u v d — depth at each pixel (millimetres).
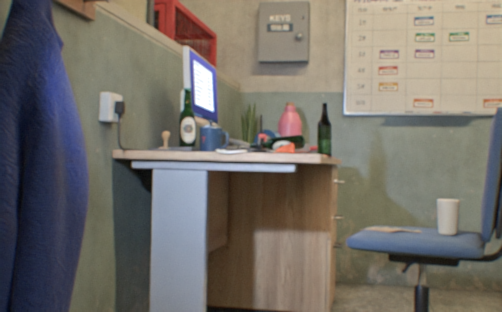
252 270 2590
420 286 2020
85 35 1607
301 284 2545
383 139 3336
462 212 3245
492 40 3214
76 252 1252
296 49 3350
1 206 1123
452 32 3256
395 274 3311
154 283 1794
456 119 3259
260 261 2583
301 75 3436
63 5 1469
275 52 3374
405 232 1941
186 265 1775
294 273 2552
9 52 1166
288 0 3458
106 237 1764
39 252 1150
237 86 3447
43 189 1164
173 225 1785
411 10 3302
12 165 1152
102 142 1723
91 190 1662
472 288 3228
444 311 2736
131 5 2243
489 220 1749
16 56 1165
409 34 3302
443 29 3266
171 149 1796
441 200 1924
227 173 2593
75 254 1248
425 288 2007
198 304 1765
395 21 3319
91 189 1661
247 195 2599
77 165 1268
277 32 3374
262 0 3489
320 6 3420
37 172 1161
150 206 2114
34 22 1194
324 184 2532
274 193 2575
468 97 3234
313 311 2533
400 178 3314
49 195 1173
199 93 2146
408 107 3297
